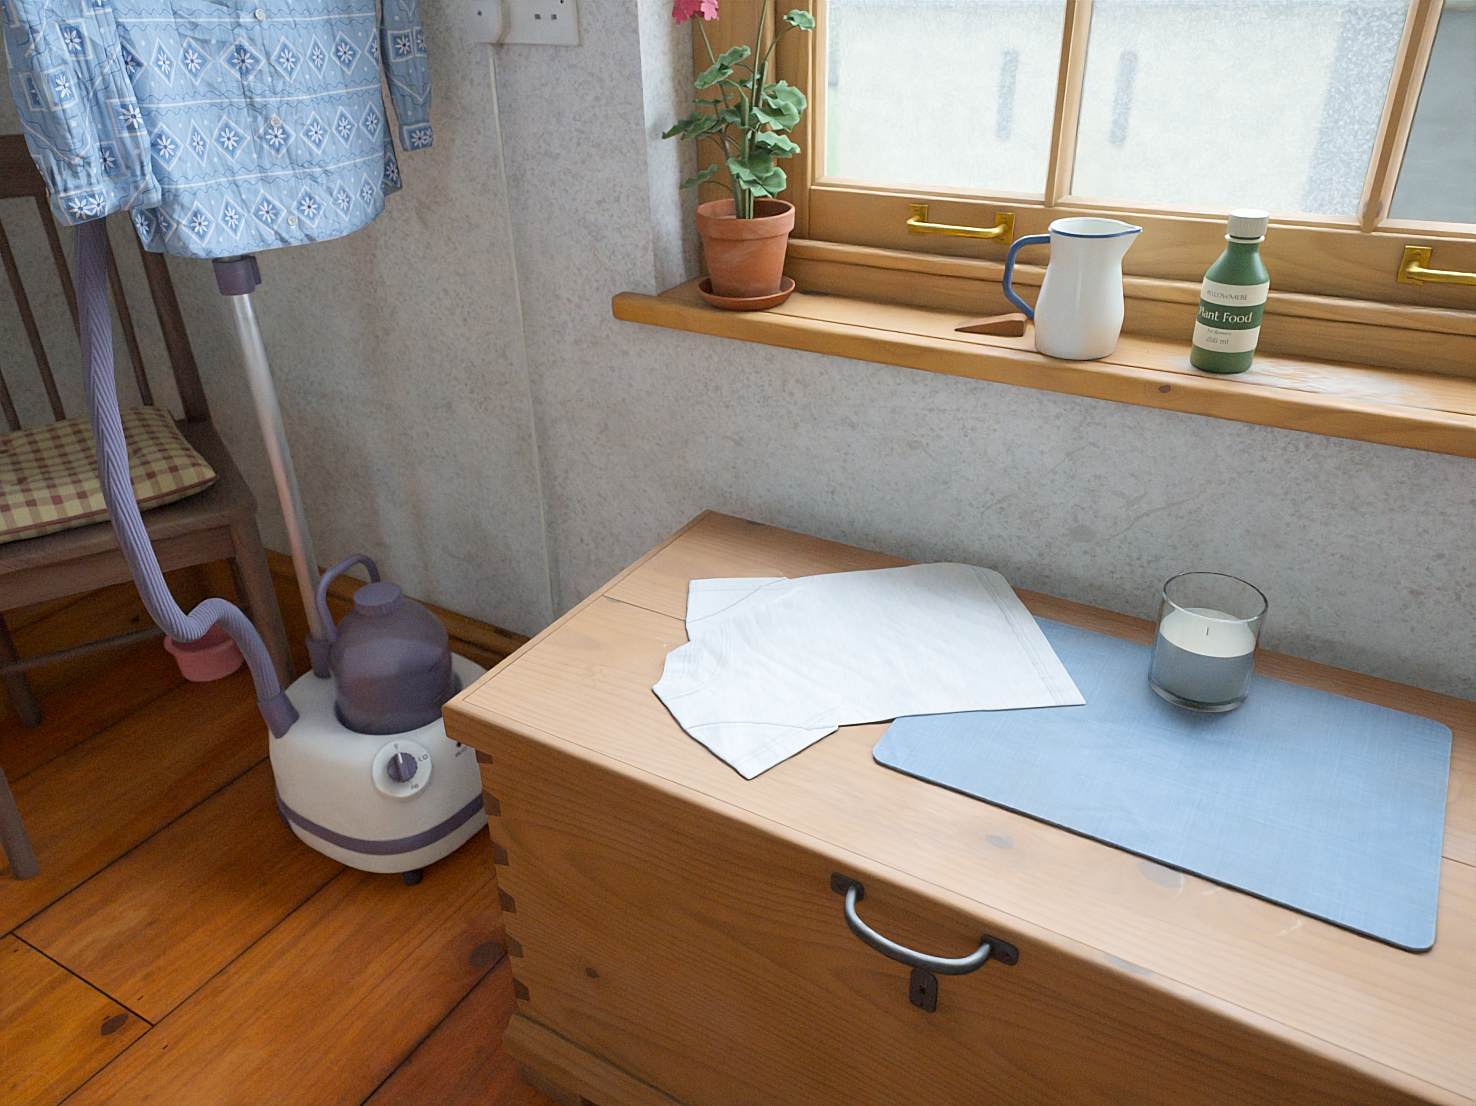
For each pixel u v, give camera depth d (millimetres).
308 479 1820
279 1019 1317
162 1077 1258
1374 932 746
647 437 1409
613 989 1075
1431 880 785
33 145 987
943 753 912
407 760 1384
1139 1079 775
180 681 1917
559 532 1567
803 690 992
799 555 1210
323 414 1728
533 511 1576
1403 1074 662
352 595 1860
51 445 1511
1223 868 797
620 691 1004
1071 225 1080
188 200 1083
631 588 1159
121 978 1378
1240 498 1061
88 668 1937
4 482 1419
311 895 1483
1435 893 774
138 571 1215
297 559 1456
